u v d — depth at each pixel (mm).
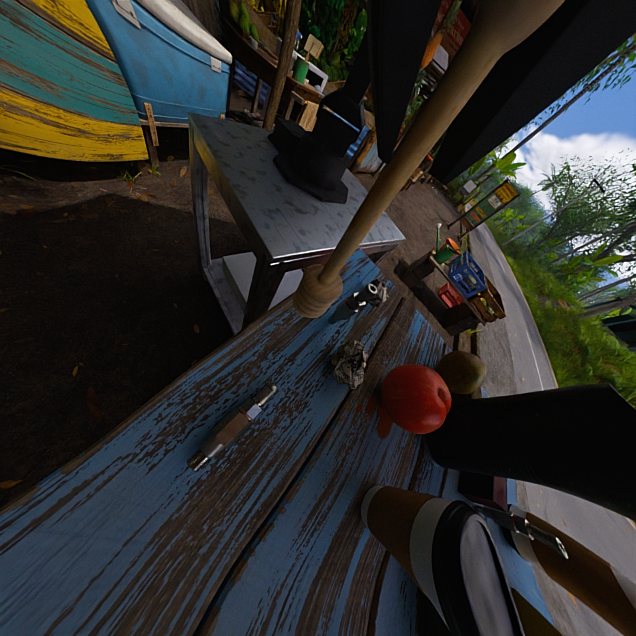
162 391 129
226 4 2175
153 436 112
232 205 301
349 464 173
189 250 895
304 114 1164
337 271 71
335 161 356
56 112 558
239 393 156
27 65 501
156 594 81
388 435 210
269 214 291
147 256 771
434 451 216
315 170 369
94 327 560
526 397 163
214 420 138
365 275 332
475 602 72
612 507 102
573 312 7480
